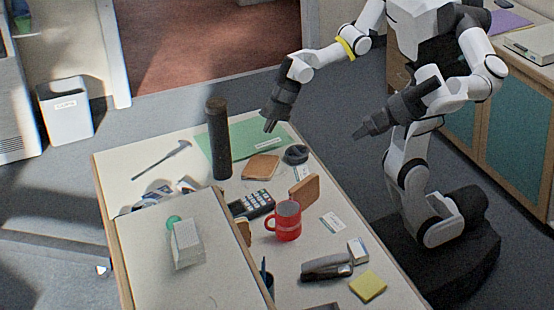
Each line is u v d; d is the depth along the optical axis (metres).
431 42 2.085
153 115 3.835
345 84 4.247
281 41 4.845
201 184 2.107
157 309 1.251
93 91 3.790
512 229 3.006
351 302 1.681
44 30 3.524
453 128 3.444
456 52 2.187
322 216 1.973
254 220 1.954
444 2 2.037
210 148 2.083
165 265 1.350
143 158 2.233
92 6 3.599
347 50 2.268
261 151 2.281
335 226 1.934
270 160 2.195
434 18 2.028
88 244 2.668
